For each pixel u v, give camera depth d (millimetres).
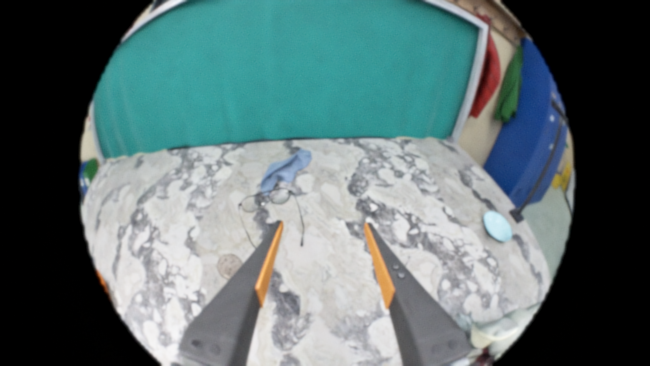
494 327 138
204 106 649
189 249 399
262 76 631
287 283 371
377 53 628
